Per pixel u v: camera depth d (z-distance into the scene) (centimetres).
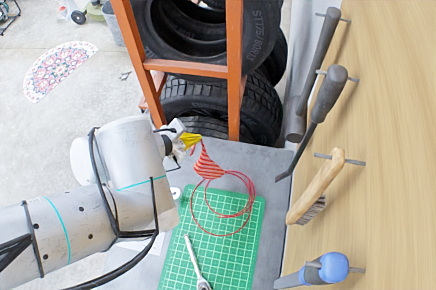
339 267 24.7
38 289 166.8
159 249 96.3
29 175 213.3
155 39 108.3
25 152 225.0
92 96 253.1
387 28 28.5
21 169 216.4
